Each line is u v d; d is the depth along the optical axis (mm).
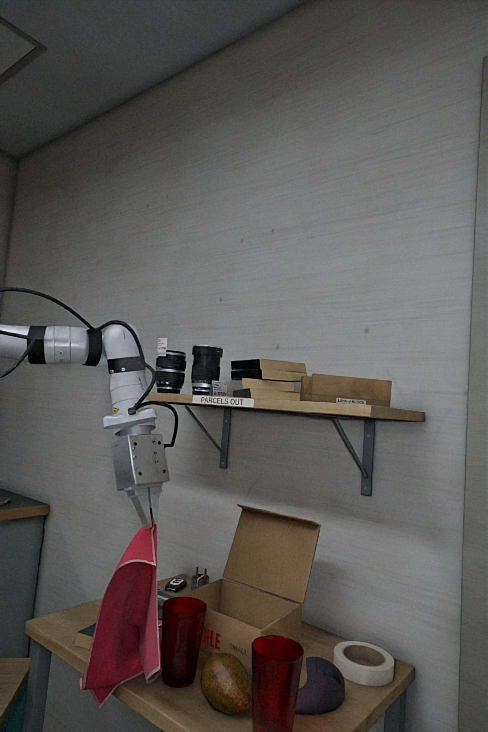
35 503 1853
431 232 1047
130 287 1694
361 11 1226
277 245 1307
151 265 1635
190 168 1566
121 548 1563
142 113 1766
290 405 900
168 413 1499
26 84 1794
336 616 1082
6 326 871
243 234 1389
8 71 1725
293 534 1031
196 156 1555
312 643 1023
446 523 961
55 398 1915
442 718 928
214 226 1467
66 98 1855
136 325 1648
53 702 1689
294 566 997
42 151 2219
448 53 1072
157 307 1590
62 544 1769
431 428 999
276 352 1268
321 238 1221
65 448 1830
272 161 1352
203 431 1398
